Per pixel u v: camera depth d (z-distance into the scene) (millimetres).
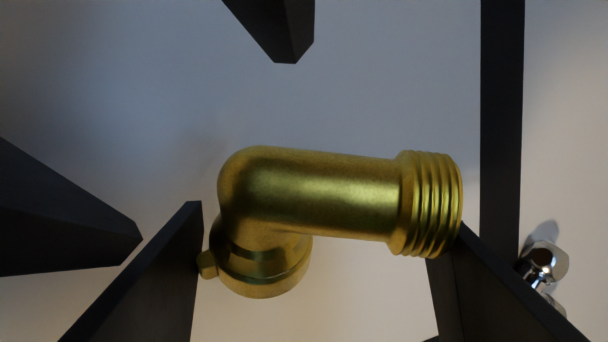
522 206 245
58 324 144
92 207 70
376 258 202
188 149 155
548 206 256
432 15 195
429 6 194
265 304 179
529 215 249
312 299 189
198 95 154
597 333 305
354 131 186
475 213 228
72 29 133
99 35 137
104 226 65
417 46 194
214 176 161
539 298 66
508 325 69
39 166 69
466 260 87
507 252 245
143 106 146
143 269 78
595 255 288
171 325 91
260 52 161
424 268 217
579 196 269
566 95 248
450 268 97
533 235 254
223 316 171
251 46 160
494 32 214
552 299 243
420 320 222
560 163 255
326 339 196
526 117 235
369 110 187
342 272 194
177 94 150
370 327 207
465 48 207
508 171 234
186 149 155
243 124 163
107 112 141
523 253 247
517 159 236
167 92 149
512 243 245
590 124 262
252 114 164
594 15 248
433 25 196
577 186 266
